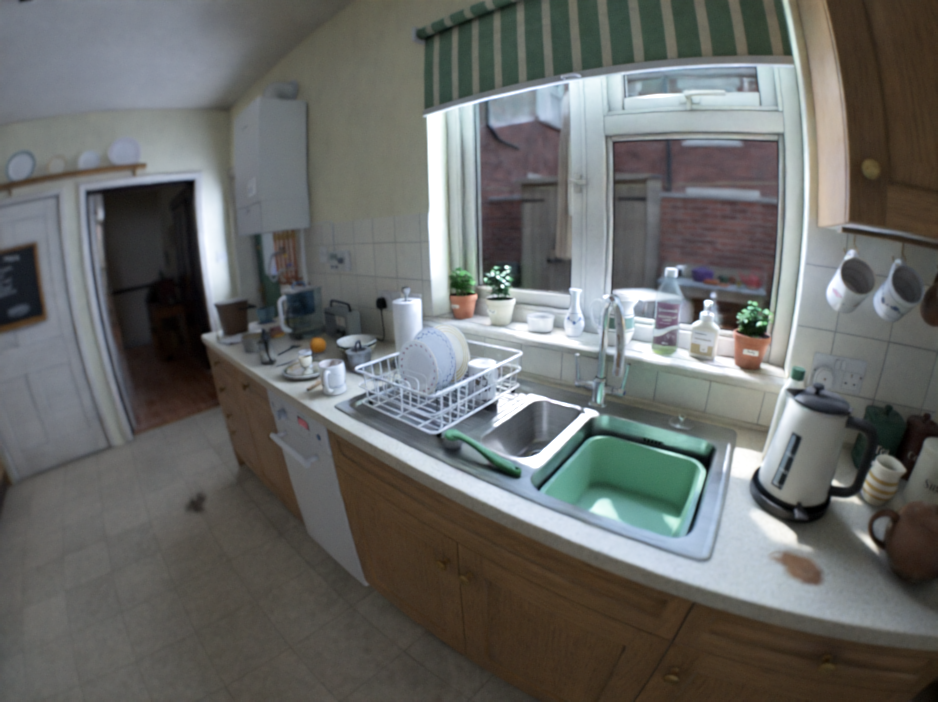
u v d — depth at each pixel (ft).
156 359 14.101
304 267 6.430
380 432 3.054
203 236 8.527
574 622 2.093
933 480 1.283
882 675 0.787
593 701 2.217
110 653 2.473
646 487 2.962
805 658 1.141
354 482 3.431
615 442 3.111
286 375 4.090
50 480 5.313
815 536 1.525
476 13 3.274
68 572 3.365
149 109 6.503
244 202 5.911
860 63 1.046
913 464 1.610
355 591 4.456
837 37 1.071
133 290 15.716
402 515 3.022
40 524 4.020
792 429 1.757
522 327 4.271
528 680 2.666
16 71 2.420
